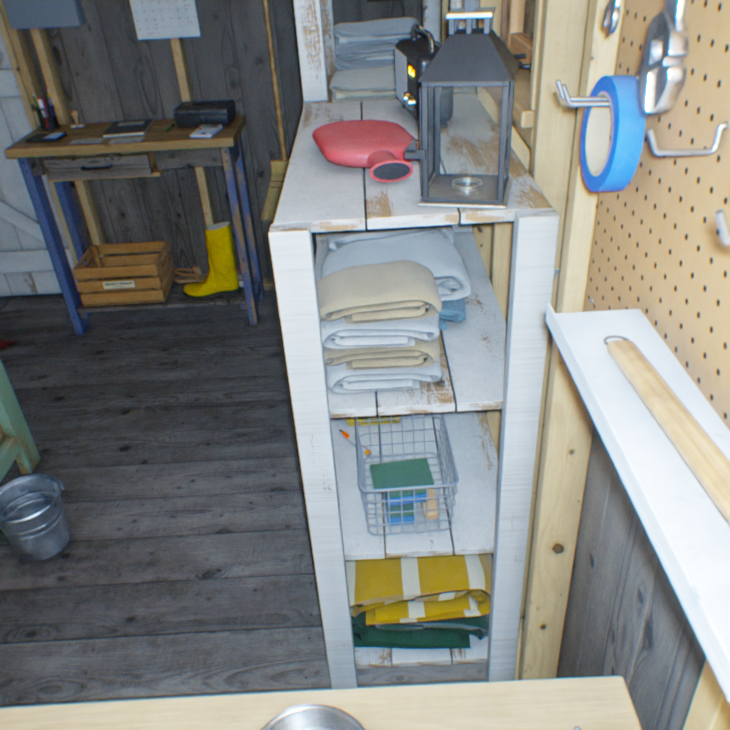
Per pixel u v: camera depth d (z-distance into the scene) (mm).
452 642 1772
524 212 1108
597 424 580
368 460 1809
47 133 3199
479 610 1736
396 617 1717
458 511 1639
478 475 1740
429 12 2560
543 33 1152
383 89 2045
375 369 1359
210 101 3221
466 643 1786
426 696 857
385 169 1240
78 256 3583
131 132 3093
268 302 3723
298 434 1311
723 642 402
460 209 1134
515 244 1127
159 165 3073
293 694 868
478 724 825
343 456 1828
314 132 1449
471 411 1963
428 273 1371
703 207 582
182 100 3297
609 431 551
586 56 939
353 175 1312
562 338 674
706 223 579
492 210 1122
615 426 570
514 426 1311
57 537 2269
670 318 658
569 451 1283
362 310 1276
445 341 1520
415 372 1357
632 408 589
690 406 587
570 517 1374
